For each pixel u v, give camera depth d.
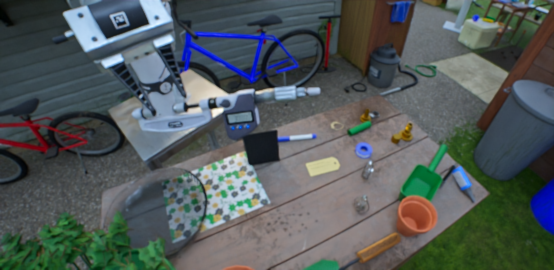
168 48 0.285
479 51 3.430
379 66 2.335
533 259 1.346
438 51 3.289
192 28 1.889
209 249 0.540
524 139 1.430
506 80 1.808
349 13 2.442
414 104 2.370
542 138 1.356
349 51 2.710
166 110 0.801
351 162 0.734
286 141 0.780
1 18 1.165
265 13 2.120
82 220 1.400
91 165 1.708
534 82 1.480
